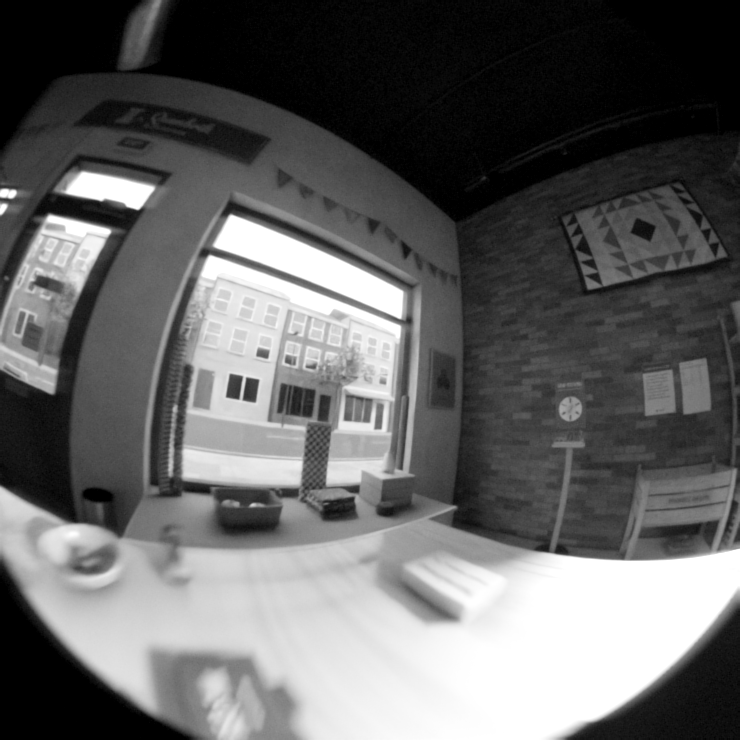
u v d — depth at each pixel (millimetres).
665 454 845
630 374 1275
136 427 834
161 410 1033
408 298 2499
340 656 98
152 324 967
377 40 850
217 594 140
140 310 919
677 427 814
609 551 889
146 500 704
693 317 785
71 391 580
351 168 2103
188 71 708
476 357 2629
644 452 1014
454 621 149
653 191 944
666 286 1015
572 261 1847
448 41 774
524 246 2341
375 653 105
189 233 1121
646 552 534
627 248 1317
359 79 1315
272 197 1519
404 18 578
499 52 746
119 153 635
